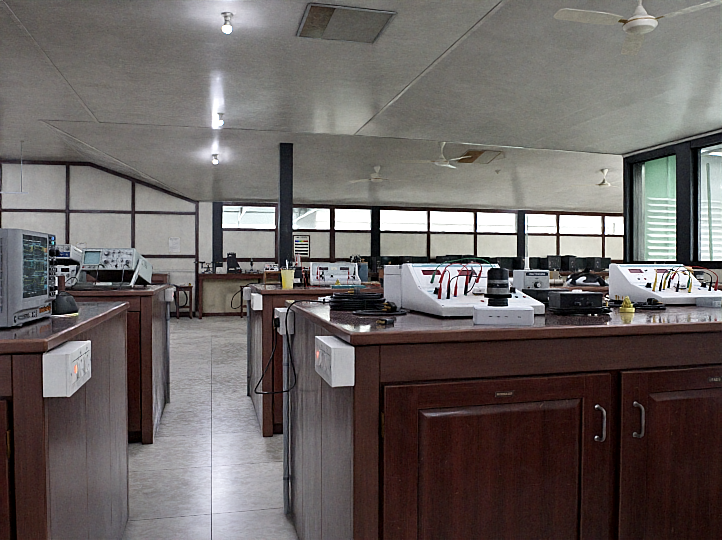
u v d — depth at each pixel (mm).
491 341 1415
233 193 11295
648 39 4417
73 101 6966
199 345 7503
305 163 9958
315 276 4216
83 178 11122
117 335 2144
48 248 1582
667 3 3895
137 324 3331
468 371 1401
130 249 3755
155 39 5053
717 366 1571
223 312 11740
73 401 1451
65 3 4308
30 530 1183
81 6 4366
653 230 7059
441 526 1371
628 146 6938
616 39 4522
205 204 11673
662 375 1523
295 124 8218
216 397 4575
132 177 11315
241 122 8093
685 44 4370
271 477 2854
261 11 4505
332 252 12298
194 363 6139
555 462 1444
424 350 1373
